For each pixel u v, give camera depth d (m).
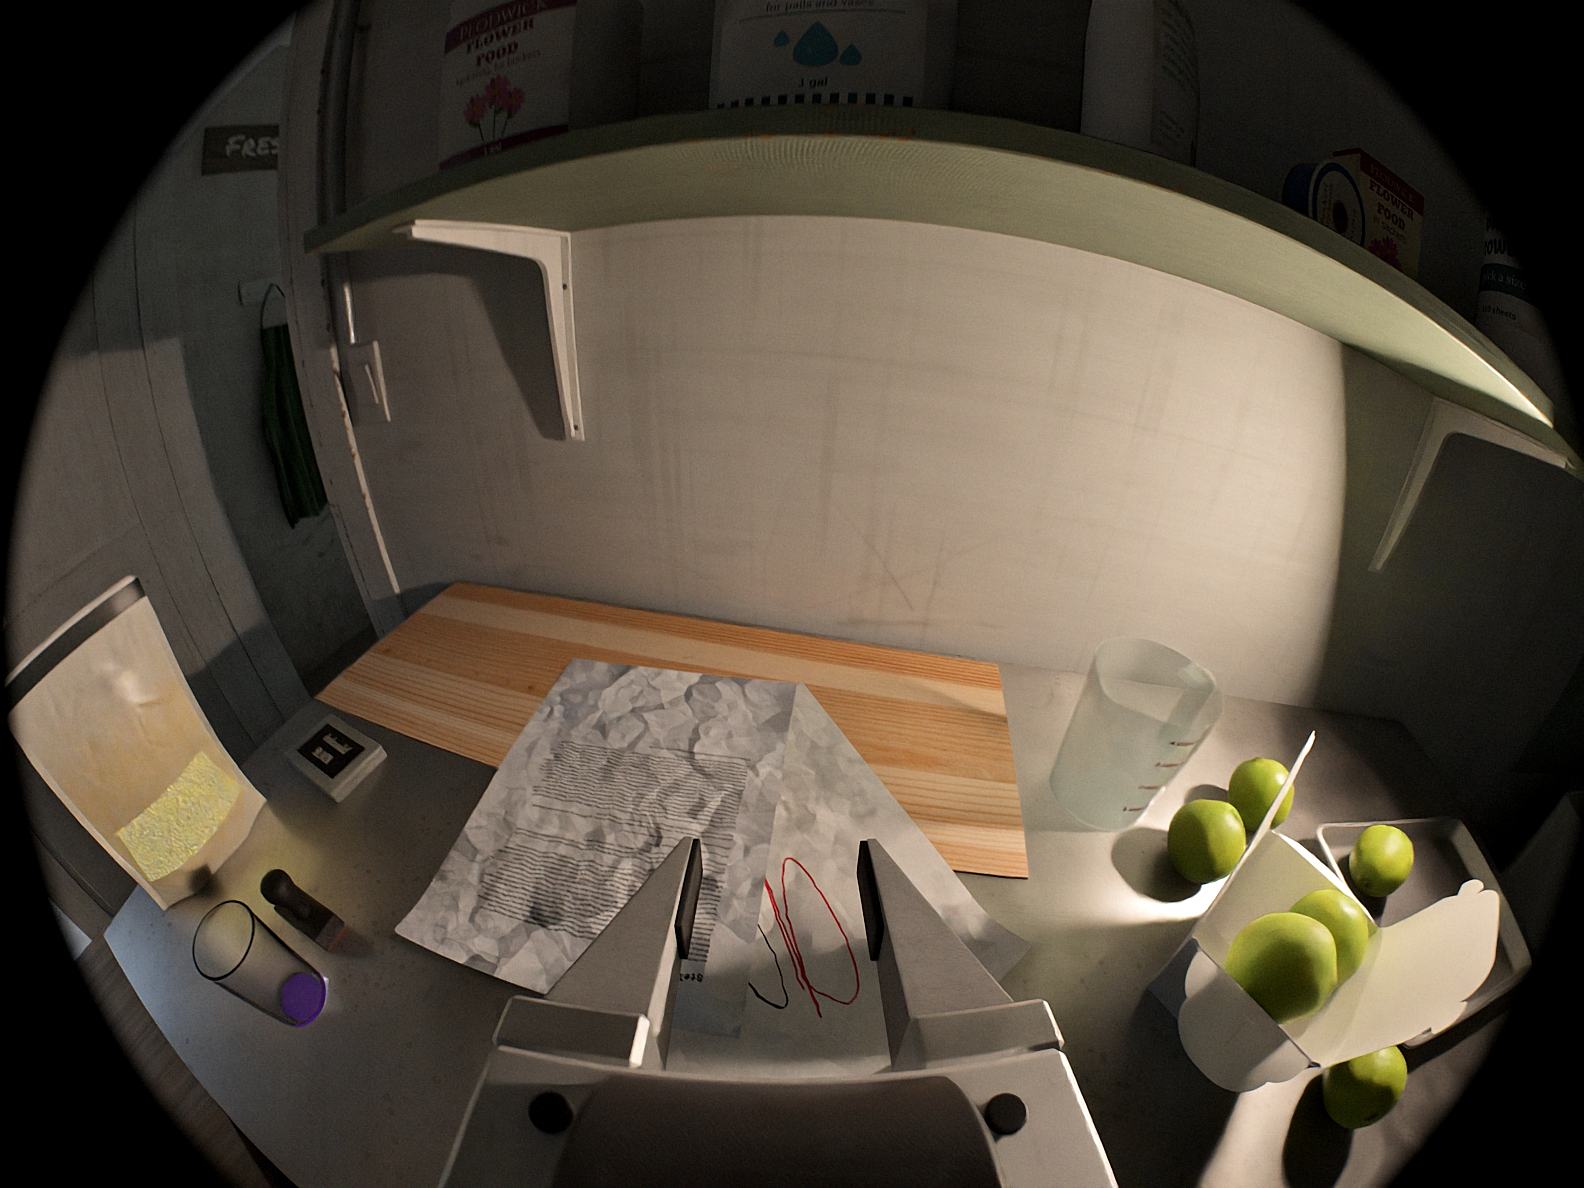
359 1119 0.164
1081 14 0.227
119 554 0.635
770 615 0.636
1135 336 0.388
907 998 0.086
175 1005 0.155
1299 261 0.177
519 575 0.679
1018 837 0.388
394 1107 0.179
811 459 0.520
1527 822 0.536
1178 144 0.173
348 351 0.512
